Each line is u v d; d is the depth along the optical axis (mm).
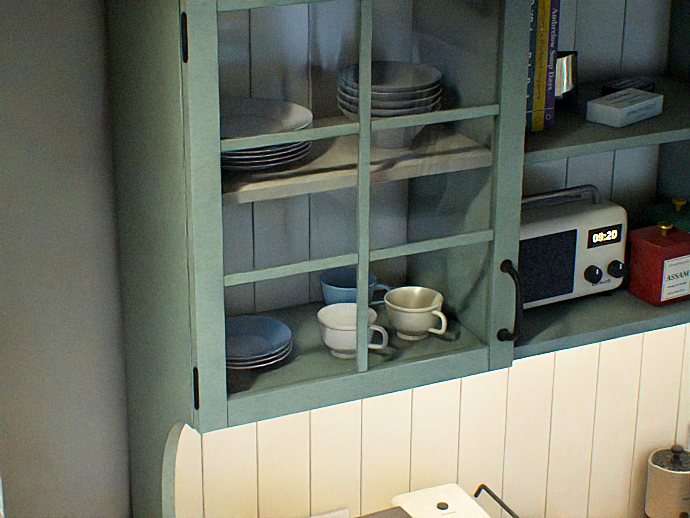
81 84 2196
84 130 2222
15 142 2183
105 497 2448
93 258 2297
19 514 2391
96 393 2377
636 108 2319
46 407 2348
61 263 2277
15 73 2148
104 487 2441
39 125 2190
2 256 2233
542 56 2237
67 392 2355
